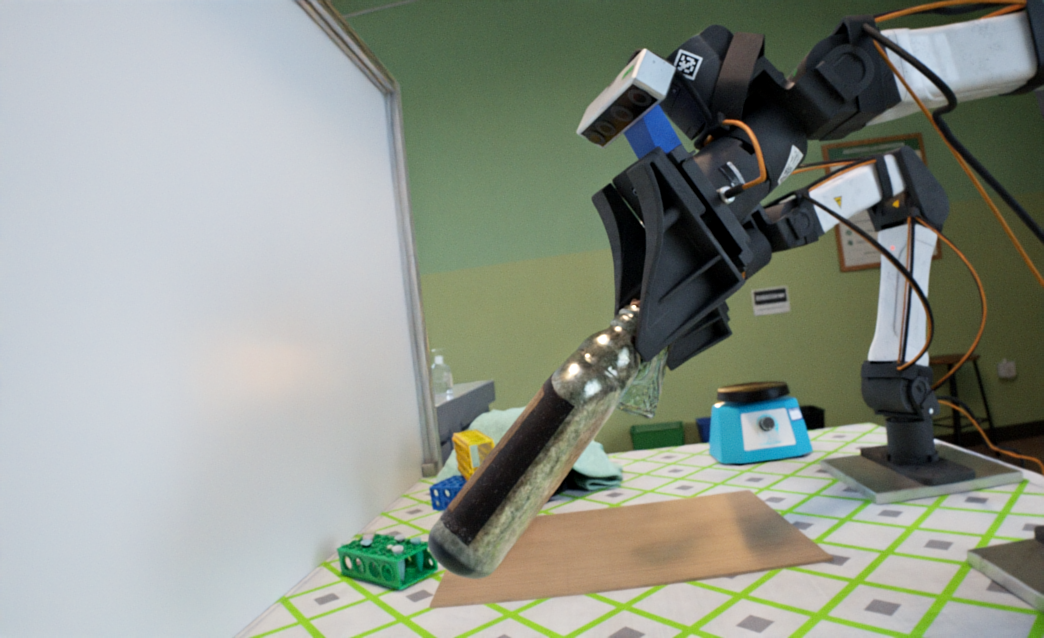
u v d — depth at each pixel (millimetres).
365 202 1099
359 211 1064
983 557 484
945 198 787
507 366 3839
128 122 509
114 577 428
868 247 3493
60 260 421
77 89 450
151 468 490
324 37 986
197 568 526
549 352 3799
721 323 646
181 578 502
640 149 404
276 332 732
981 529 574
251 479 636
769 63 406
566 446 325
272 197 761
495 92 3881
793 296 3574
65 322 420
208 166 628
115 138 491
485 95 3892
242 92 711
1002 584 451
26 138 397
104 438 443
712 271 379
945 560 524
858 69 387
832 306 3537
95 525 419
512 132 3859
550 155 3819
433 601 600
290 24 861
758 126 404
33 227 399
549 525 806
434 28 3955
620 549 684
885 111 414
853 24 385
